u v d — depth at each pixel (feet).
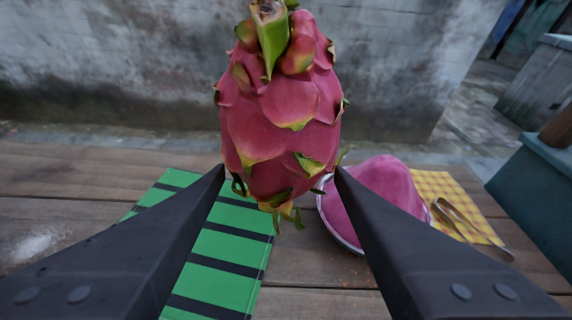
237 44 0.313
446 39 4.798
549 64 7.035
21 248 1.182
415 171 1.862
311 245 1.308
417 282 0.197
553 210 1.527
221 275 1.137
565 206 1.465
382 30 4.686
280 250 1.272
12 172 1.564
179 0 4.355
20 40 4.832
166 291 0.226
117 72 5.273
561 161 1.460
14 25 4.645
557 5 11.116
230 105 0.331
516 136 7.308
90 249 0.219
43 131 5.820
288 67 0.279
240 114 0.327
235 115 0.333
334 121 0.342
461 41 4.823
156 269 0.208
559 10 11.079
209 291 1.079
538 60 7.347
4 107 5.875
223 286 1.099
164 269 0.221
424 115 5.999
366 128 6.289
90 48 4.938
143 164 1.711
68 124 6.107
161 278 0.216
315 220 1.439
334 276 1.185
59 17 4.555
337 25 4.631
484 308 0.176
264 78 0.250
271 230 1.348
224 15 4.517
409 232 0.260
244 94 0.311
